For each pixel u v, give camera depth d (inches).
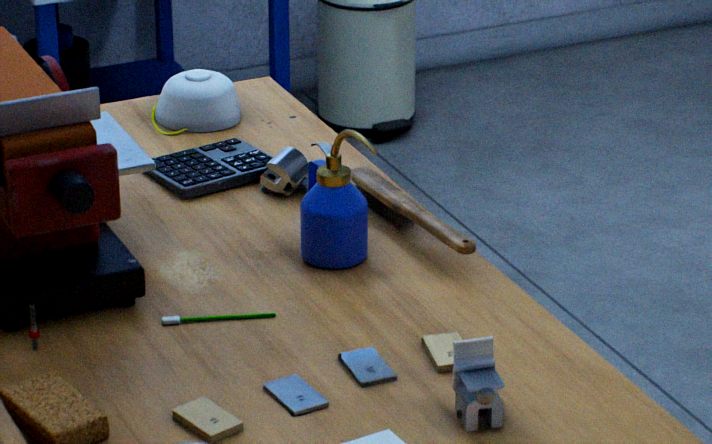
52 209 81.45
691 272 166.90
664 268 167.57
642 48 216.03
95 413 75.74
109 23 192.39
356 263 89.51
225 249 91.23
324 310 85.81
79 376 80.57
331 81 192.03
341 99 192.04
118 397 79.06
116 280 84.82
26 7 188.00
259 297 86.90
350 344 83.05
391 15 188.23
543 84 206.23
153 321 84.87
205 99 103.56
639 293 163.40
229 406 78.43
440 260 90.23
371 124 192.50
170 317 84.68
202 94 103.59
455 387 77.64
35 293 83.38
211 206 95.49
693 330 157.61
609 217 176.75
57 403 76.42
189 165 98.64
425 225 90.67
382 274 88.94
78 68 175.14
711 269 167.41
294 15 200.92
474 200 180.00
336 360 81.81
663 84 206.28
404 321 84.90
